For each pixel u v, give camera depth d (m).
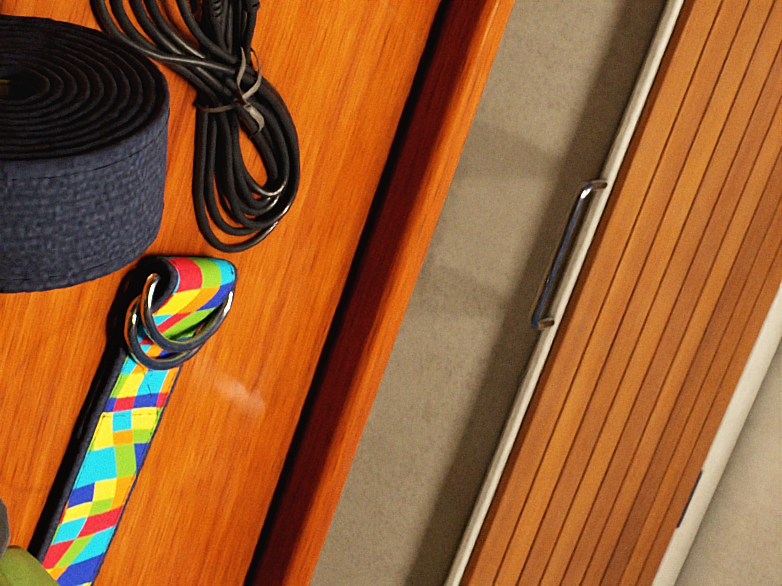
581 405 1.735
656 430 1.927
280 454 0.723
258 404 0.692
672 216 1.696
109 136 0.434
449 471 1.737
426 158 0.674
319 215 0.665
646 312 1.755
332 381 0.711
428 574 1.764
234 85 0.573
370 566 1.805
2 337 0.558
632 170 1.581
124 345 0.598
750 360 2.072
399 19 0.647
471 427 1.717
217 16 0.553
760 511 2.163
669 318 1.814
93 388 0.604
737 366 2.036
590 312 1.651
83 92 0.451
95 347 0.596
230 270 0.615
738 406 2.110
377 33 0.640
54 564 0.625
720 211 1.784
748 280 1.937
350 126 0.654
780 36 1.700
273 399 0.699
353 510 1.811
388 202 0.686
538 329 1.615
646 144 1.579
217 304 0.619
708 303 1.874
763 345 2.080
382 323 0.696
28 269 0.436
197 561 0.711
